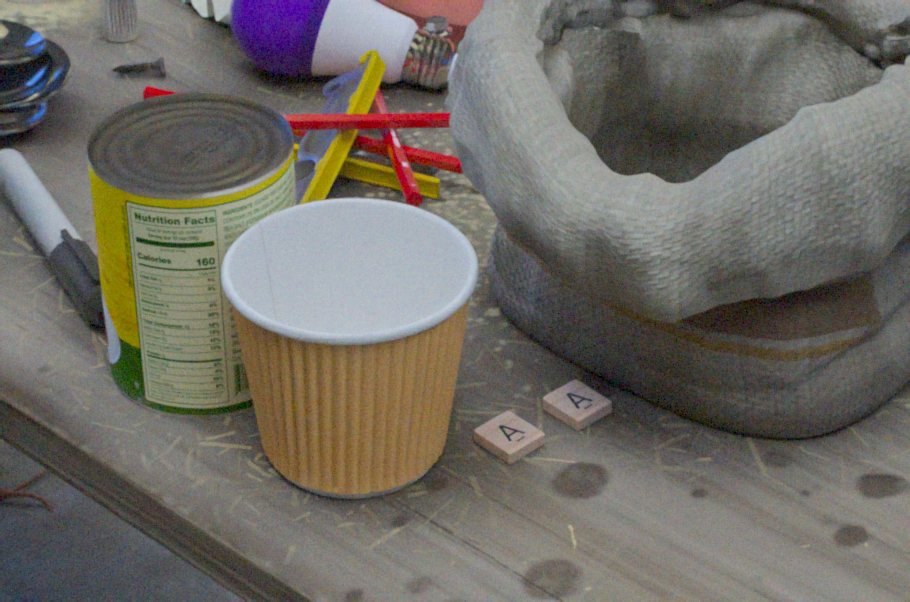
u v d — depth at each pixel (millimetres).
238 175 777
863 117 733
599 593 737
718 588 739
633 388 827
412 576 744
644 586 740
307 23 1007
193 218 768
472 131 768
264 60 1018
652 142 925
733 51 884
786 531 764
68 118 1010
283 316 801
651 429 813
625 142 917
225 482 786
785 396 793
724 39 884
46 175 966
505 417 810
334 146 936
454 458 798
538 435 801
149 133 803
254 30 1010
